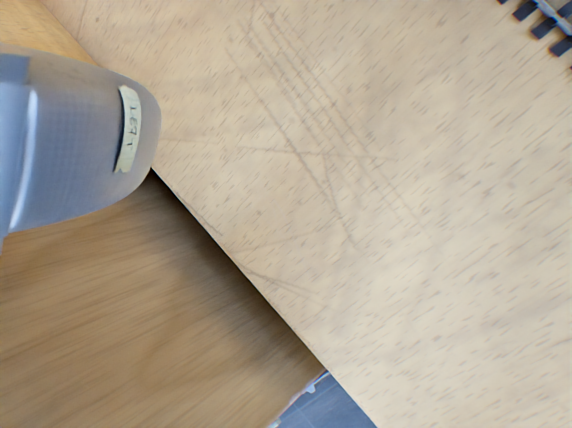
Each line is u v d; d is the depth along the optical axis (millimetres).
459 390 198
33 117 66
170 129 260
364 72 203
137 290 236
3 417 164
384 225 206
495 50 177
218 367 229
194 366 222
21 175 69
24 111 66
